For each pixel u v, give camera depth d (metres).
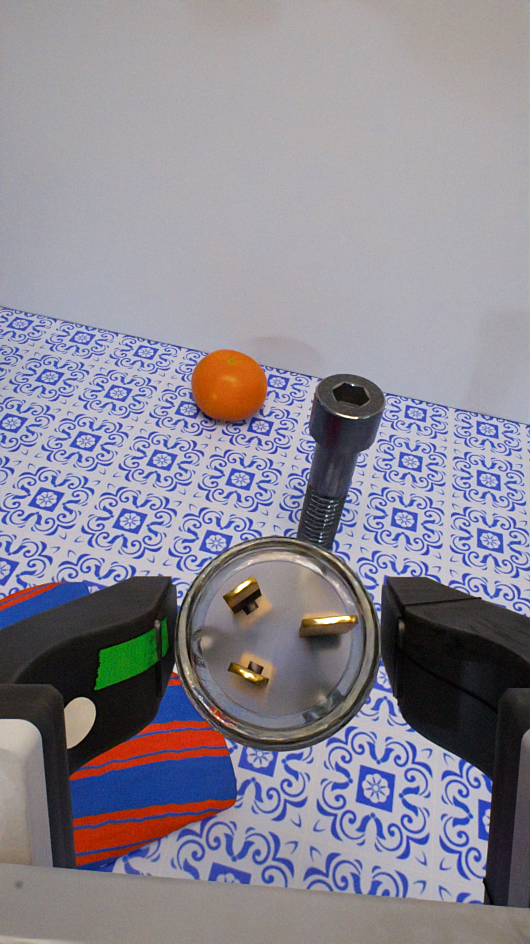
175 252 0.514
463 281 0.471
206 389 0.483
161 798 0.298
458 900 0.292
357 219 0.458
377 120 0.409
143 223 0.503
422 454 0.509
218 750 0.326
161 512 0.441
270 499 0.459
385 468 0.493
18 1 0.412
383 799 0.320
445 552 0.439
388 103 0.401
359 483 0.479
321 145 0.429
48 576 0.395
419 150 0.416
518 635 0.095
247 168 0.452
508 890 0.057
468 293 0.477
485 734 0.096
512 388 0.526
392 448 0.511
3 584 0.388
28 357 0.551
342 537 0.440
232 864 0.294
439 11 0.362
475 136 0.402
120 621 0.101
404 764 0.333
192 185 0.471
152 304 0.557
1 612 0.372
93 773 0.310
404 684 0.109
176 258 0.518
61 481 0.452
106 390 0.529
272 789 0.319
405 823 0.313
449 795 0.324
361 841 0.305
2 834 0.052
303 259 0.491
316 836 0.305
